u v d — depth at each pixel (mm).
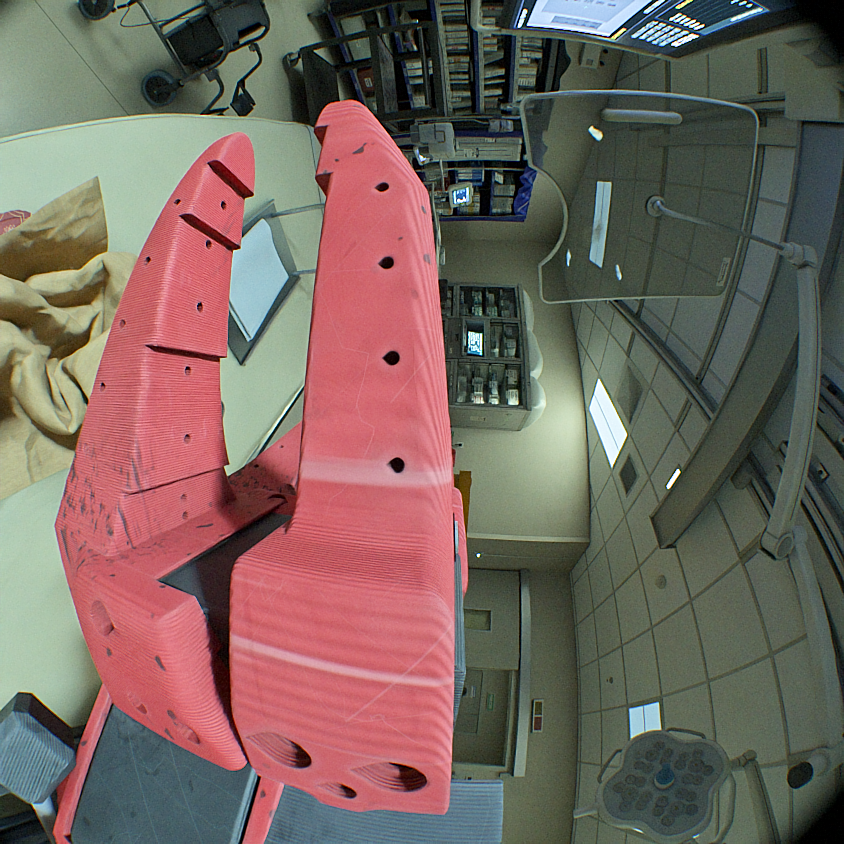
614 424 3315
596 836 1237
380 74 1387
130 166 196
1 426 125
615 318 3251
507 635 3639
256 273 416
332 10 1363
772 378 902
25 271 130
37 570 148
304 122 1815
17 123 303
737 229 507
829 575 545
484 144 2918
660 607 1920
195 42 547
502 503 4093
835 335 627
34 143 101
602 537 3319
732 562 1267
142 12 436
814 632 360
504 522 4003
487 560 4316
